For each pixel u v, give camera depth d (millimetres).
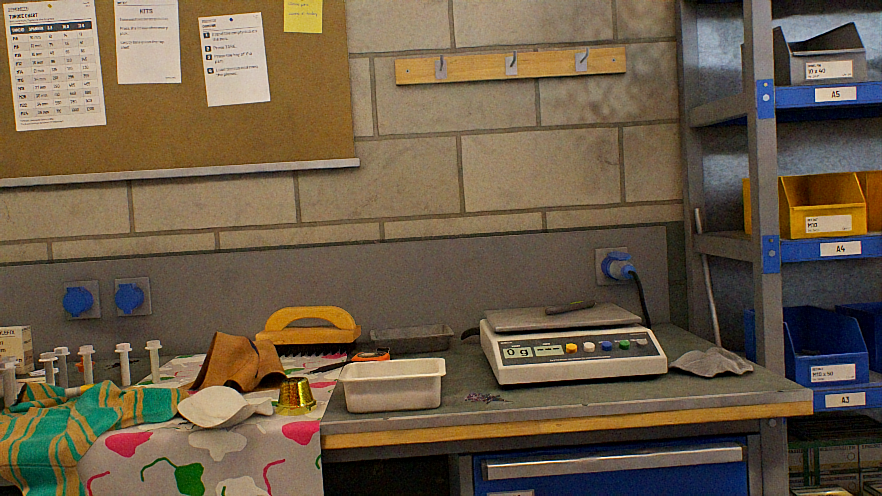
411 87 1893
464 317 1908
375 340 1714
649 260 1919
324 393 1414
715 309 1823
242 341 1503
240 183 1889
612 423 1238
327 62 1867
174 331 1882
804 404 1249
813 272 1946
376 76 1889
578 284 1915
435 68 1873
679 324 1950
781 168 1929
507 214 1919
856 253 1526
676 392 1285
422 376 1253
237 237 1896
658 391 1298
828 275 1948
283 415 1277
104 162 1858
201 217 1890
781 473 1295
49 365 1529
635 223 1933
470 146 1907
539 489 1275
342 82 1870
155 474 1207
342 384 1483
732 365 1370
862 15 1917
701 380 1353
